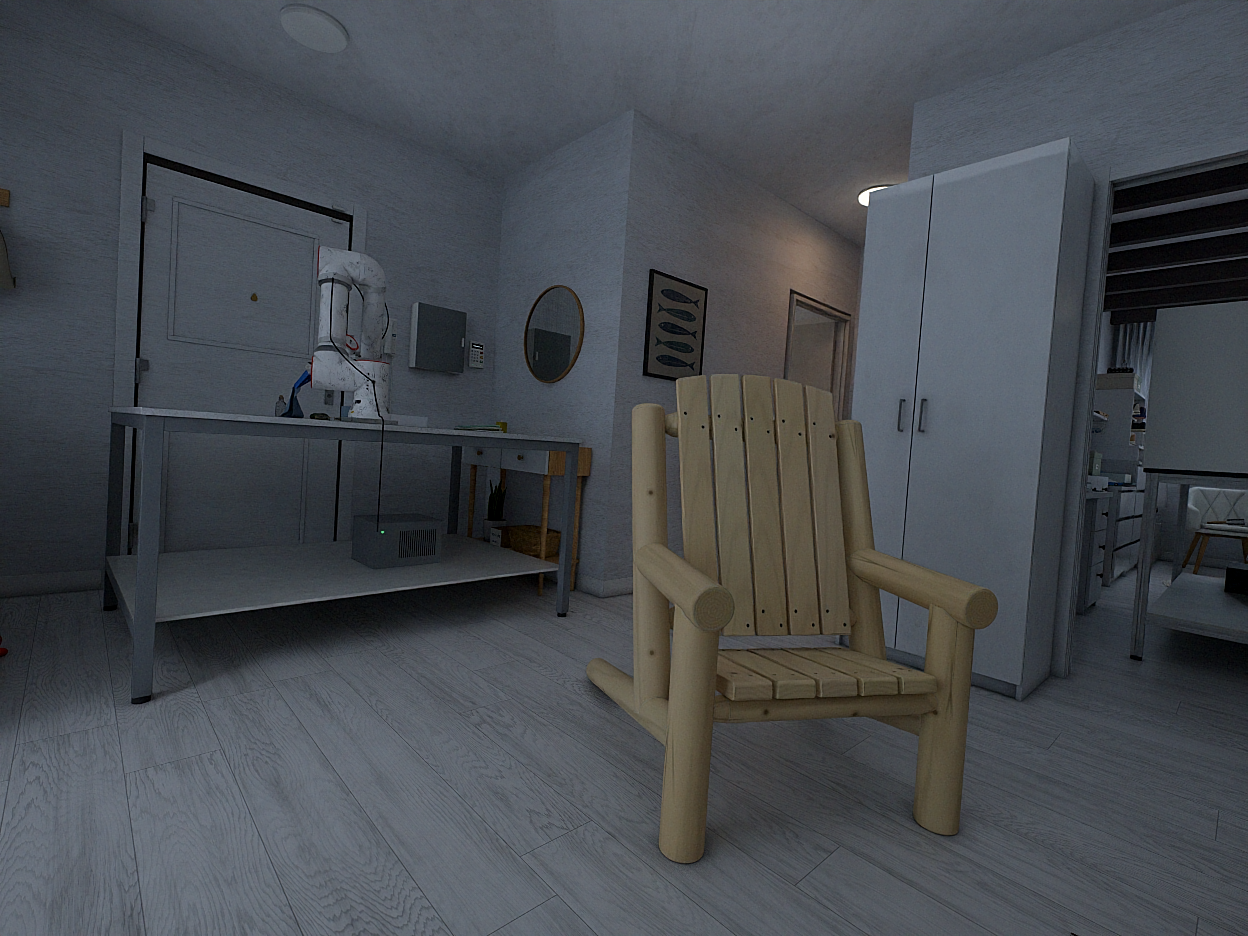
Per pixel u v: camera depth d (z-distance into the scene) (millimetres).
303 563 2590
